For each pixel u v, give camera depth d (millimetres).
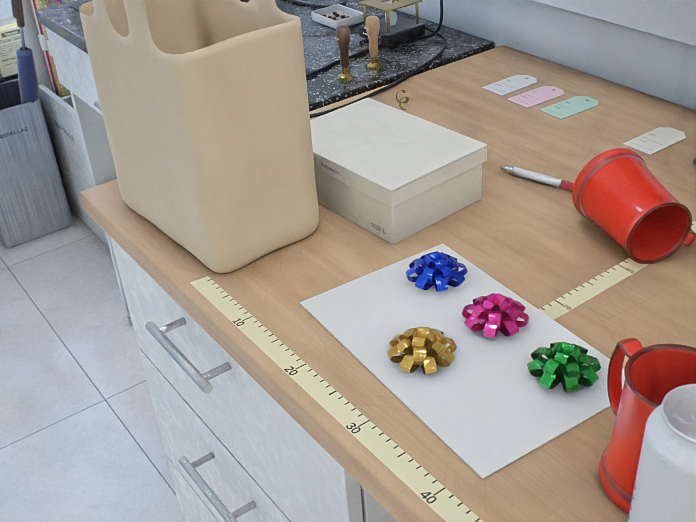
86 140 2084
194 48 1093
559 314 860
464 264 943
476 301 857
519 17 1467
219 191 900
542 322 848
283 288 930
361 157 1015
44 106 2772
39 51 2708
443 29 1611
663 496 504
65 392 2177
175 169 927
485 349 819
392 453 717
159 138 926
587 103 1285
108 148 2129
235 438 1052
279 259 979
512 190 1078
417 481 689
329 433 744
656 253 929
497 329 839
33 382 2217
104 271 2642
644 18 1238
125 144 1021
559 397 757
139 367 2242
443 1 1611
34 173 2736
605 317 851
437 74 1422
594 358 776
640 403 601
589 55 1373
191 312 939
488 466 695
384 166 992
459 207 1043
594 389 763
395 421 748
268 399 899
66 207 2854
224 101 862
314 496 895
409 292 905
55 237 2836
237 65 859
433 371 782
